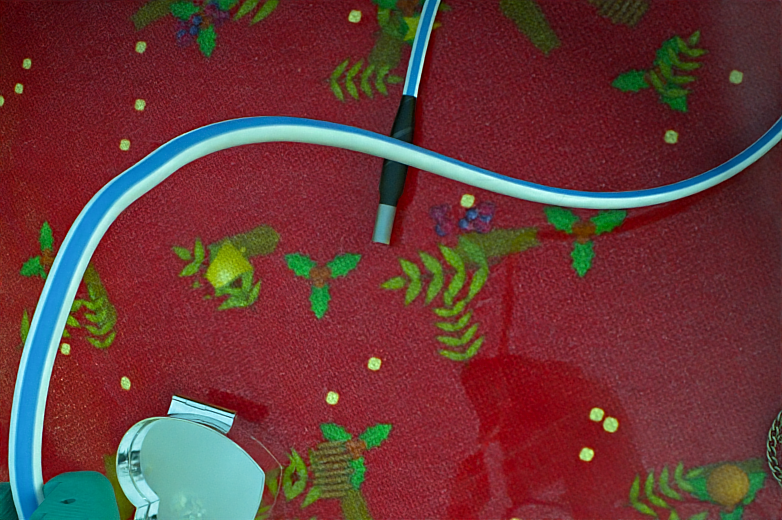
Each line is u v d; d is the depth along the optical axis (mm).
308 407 302
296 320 299
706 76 250
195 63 294
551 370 278
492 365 283
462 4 267
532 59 264
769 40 242
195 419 290
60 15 306
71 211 316
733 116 249
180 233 306
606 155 262
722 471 267
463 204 277
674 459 271
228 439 284
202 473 296
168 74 298
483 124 271
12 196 322
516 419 283
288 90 287
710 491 269
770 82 244
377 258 288
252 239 298
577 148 264
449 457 291
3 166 321
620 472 276
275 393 305
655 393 269
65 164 314
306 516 309
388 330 290
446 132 275
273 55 286
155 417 290
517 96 267
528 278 275
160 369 316
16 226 323
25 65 312
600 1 255
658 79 254
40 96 313
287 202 293
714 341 262
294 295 298
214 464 295
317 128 161
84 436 328
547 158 267
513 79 266
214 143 141
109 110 306
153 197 306
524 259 275
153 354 315
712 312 261
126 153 306
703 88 250
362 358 294
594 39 257
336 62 281
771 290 255
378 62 277
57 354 326
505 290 278
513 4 262
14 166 320
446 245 281
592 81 260
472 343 283
